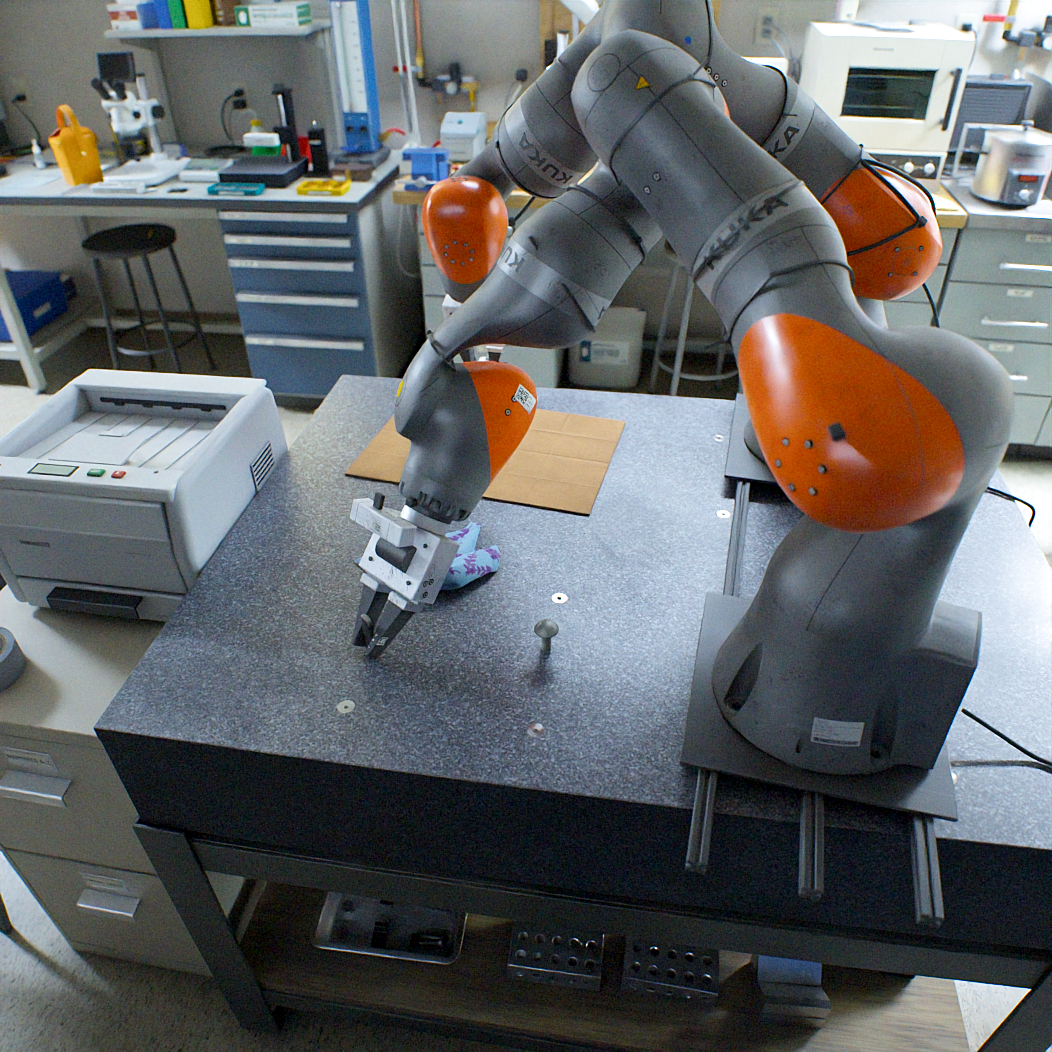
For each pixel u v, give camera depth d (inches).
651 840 36.16
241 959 50.51
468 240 47.85
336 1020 59.56
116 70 109.96
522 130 42.75
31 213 118.16
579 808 35.56
